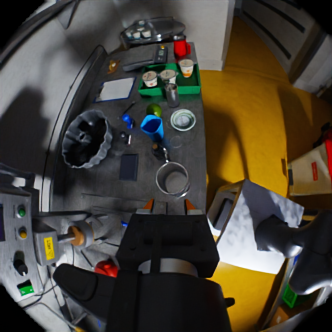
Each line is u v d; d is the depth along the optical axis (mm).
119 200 480
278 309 559
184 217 156
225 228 527
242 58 1623
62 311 278
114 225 449
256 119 1360
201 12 772
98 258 449
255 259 464
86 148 523
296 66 1163
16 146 299
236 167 1278
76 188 533
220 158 1320
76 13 332
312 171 758
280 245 307
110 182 516
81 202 499
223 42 1129
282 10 681
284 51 1269
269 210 510
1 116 200
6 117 225
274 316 537
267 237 403
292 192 1059
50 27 241
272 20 1092
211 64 1516
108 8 571
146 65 618
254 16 1540
